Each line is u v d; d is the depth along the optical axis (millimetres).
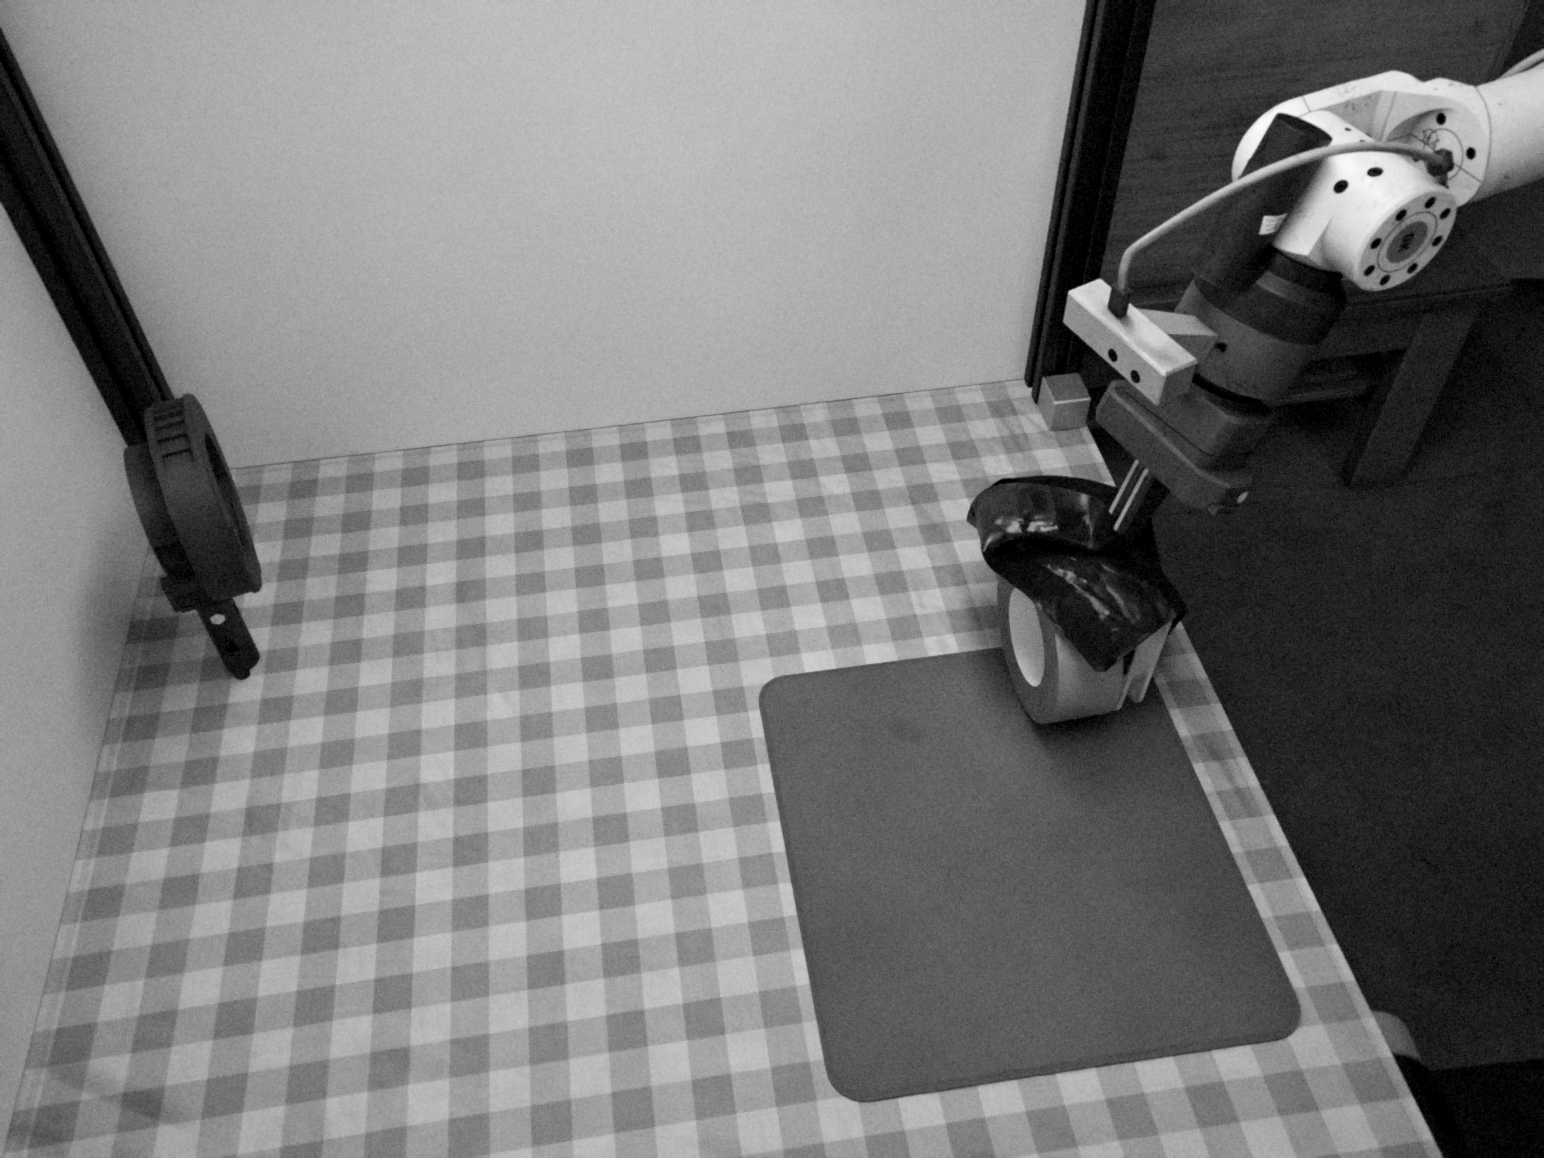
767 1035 867
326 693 1066
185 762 1024
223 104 995
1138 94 1713
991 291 1225
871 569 1143
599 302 1170
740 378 1256
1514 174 797
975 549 1156
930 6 1018
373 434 1241
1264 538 2212
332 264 1105
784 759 1009
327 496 1220
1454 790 1877
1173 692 1047
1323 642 2061
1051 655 946
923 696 1046
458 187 1070
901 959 898
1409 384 2120
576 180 1081
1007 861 946
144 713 1057
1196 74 1706
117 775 1018
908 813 975
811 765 1005
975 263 1199
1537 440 2356
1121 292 773
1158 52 1675
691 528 1181
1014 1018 869
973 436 1255
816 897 930
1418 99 798
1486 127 778
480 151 1050
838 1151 818
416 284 1130
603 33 996
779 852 958
